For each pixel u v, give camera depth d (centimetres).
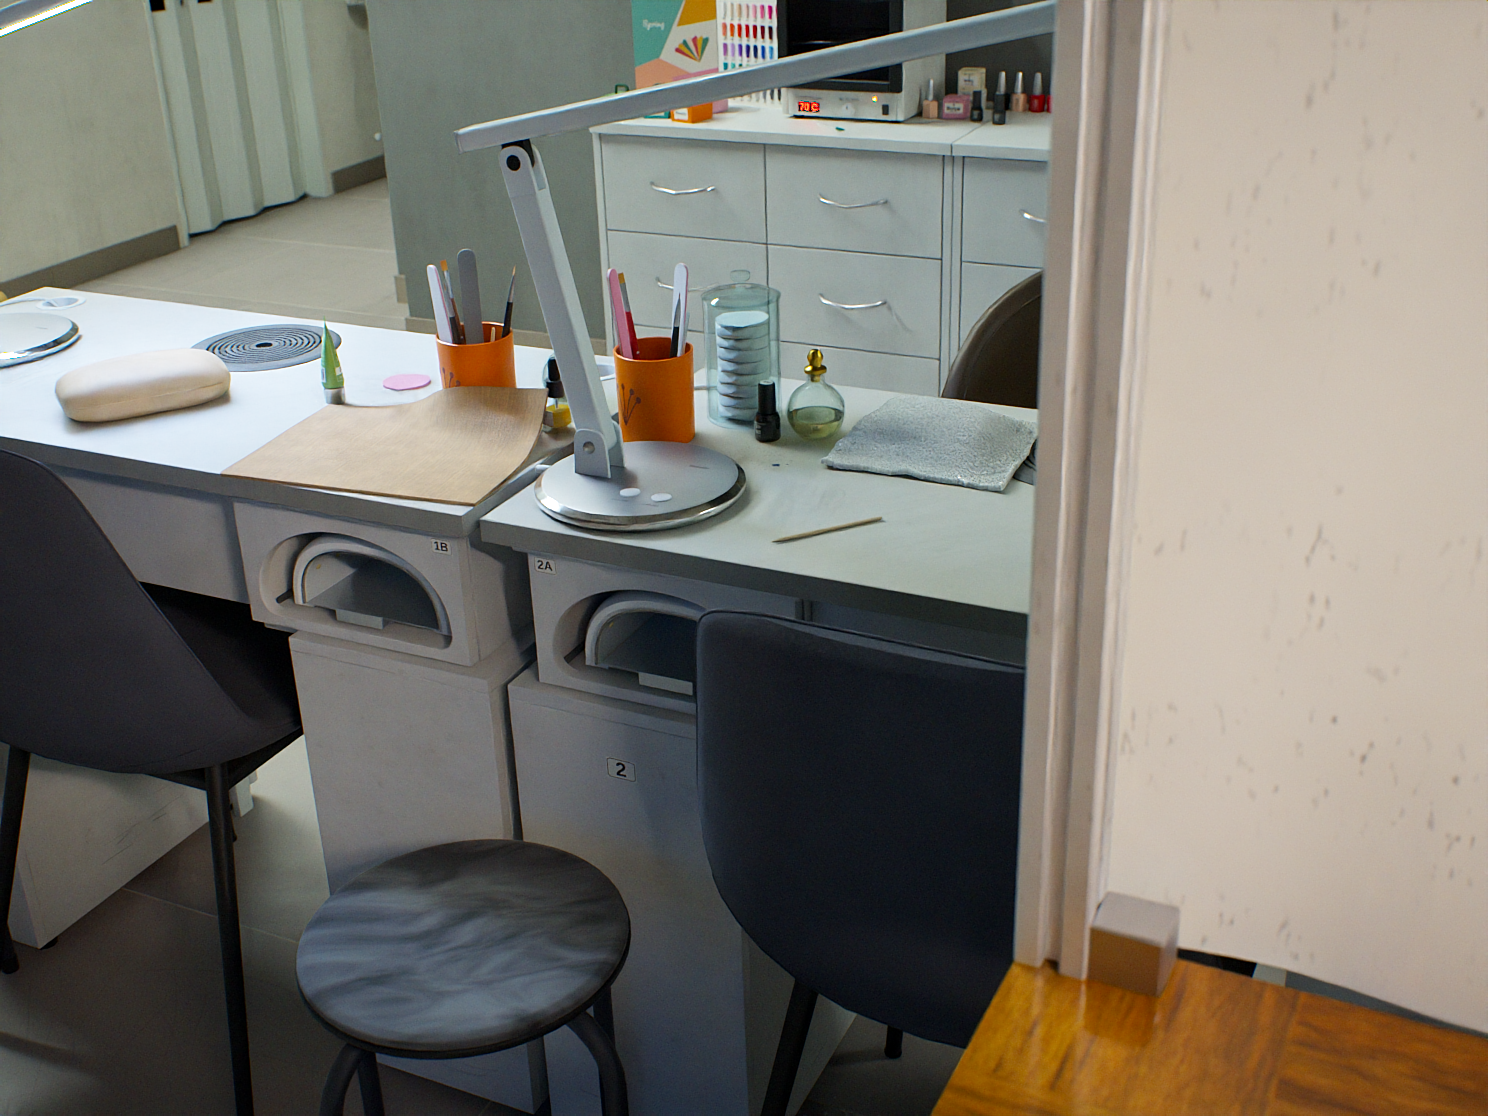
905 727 122.2
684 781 167.7
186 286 538.6
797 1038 161.8
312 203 638.9
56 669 177.4
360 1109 202.9
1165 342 80.0
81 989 224.8
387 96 445.3
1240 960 149.2
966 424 172.4
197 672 178.9
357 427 186.4
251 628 215.3
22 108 514.9
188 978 226.2
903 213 348.3
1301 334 77.2
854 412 187.3
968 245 345.0
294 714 193.6
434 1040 145.8
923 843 128.0
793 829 135.0
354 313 505.5
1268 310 77.4
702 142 361.5
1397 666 81.5
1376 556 79.9
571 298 162.7
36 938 228.6
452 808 183.5
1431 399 75.8
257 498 175.6
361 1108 203.1
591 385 164.9
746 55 375.9
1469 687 80.0
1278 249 76.2
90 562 169.4
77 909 234.5
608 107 150.9
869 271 356.7
